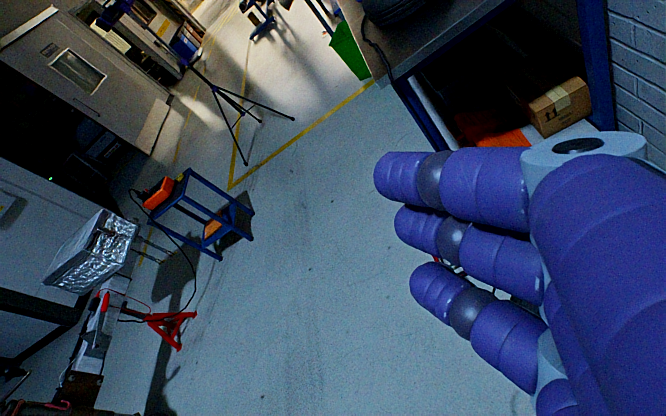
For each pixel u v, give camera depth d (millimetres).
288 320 1912
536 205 51
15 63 4760
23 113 7154
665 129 999
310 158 2678
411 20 969
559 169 50
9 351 4046
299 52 4120
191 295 2676
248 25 6734
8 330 3741
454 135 1479
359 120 2544
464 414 1178
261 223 2610
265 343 1925
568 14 1123
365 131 2424
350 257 1882
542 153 58
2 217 3755
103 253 2052
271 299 2089
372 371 1460
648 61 903
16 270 3615
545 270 70
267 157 3137
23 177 4134
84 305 3960
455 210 74
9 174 4028
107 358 2964
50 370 3571
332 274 1896
